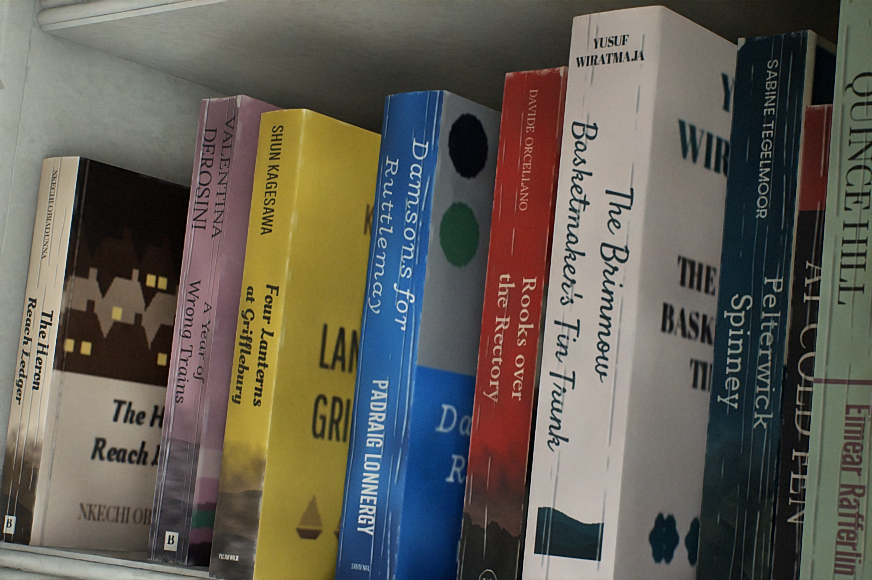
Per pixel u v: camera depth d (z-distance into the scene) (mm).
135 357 763
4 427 744
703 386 543
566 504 517
